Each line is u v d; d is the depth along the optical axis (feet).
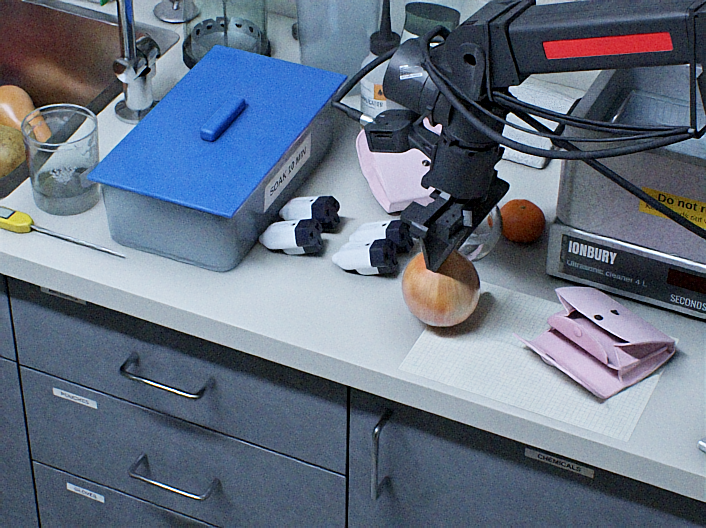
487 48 4.965
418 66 5.222
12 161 7.289
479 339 5.733
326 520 6.260
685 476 5.276
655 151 5.519
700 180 5.487
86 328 6.242
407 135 5.395
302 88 6.402
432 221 5.314
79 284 5.996
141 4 7.483
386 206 6.271
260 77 6.459
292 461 6.160
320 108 6.300
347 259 5.957
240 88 6.395
